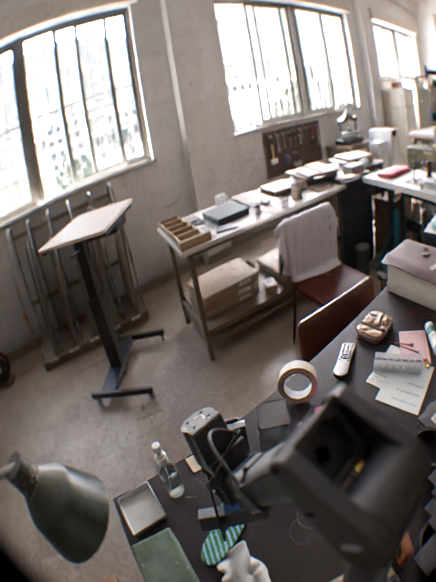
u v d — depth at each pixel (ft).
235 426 1.755
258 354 7.390
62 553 0.750
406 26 20.040
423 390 2.231
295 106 14.759
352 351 2.907
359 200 9.091
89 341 8.716
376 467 0.614
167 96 10.925
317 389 2.693
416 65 22.409
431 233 4.226
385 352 2.813
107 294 8.973
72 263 9.885
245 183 13.500
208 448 1.363
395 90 17.374
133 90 10.466
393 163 16.375
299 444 0.708
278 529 1.641
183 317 9.571
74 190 9.743
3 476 0.713
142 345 8.652
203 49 11.367
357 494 0.574
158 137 11.018
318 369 2.912
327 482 0.591
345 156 10.354
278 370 6.756
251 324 8.527
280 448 0.786
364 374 2.667
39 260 9.003
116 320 9.306
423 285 3.156
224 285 7.936
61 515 0.765
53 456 5.234
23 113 8.096
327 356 3.033
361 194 9.092
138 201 10.986
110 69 9.713
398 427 0.668
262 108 13.671
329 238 7.014
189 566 1.355
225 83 12.182
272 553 1.492
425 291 3.144
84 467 5.030
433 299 3.054
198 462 1.409
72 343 8.714
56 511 0.763
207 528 1.407
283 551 1.487
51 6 7.489
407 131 17.615
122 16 9.609
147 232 11.365
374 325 3.099
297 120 14.558
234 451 1.377
